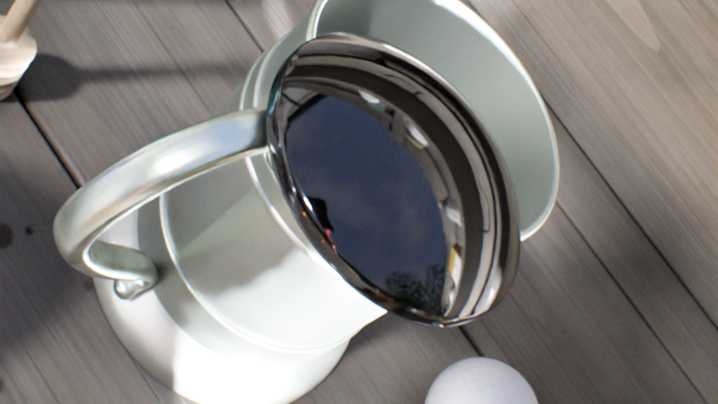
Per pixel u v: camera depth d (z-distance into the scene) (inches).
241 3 15.63
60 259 11.20
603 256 17.95
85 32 13.30
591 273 17.42
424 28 11.05
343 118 7.30
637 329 17.34
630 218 19.25
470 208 7.51
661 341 17.66
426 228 7.17
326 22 10.58
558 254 17.13
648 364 16.97
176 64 14.01
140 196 7.12
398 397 13.13
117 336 11.06
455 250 7.31
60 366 10.50
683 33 17.27
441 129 7.68
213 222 9.93
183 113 13.58
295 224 9.03
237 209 9.60
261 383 11.39
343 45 8.10
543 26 19.02
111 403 10.62
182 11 14.69
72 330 10.81
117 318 11.02
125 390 10.80
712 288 18.61
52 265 11.10
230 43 14.95
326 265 9.16
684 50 17.37
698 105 17.55
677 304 18.58
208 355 11.01
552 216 17.66
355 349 13.14
